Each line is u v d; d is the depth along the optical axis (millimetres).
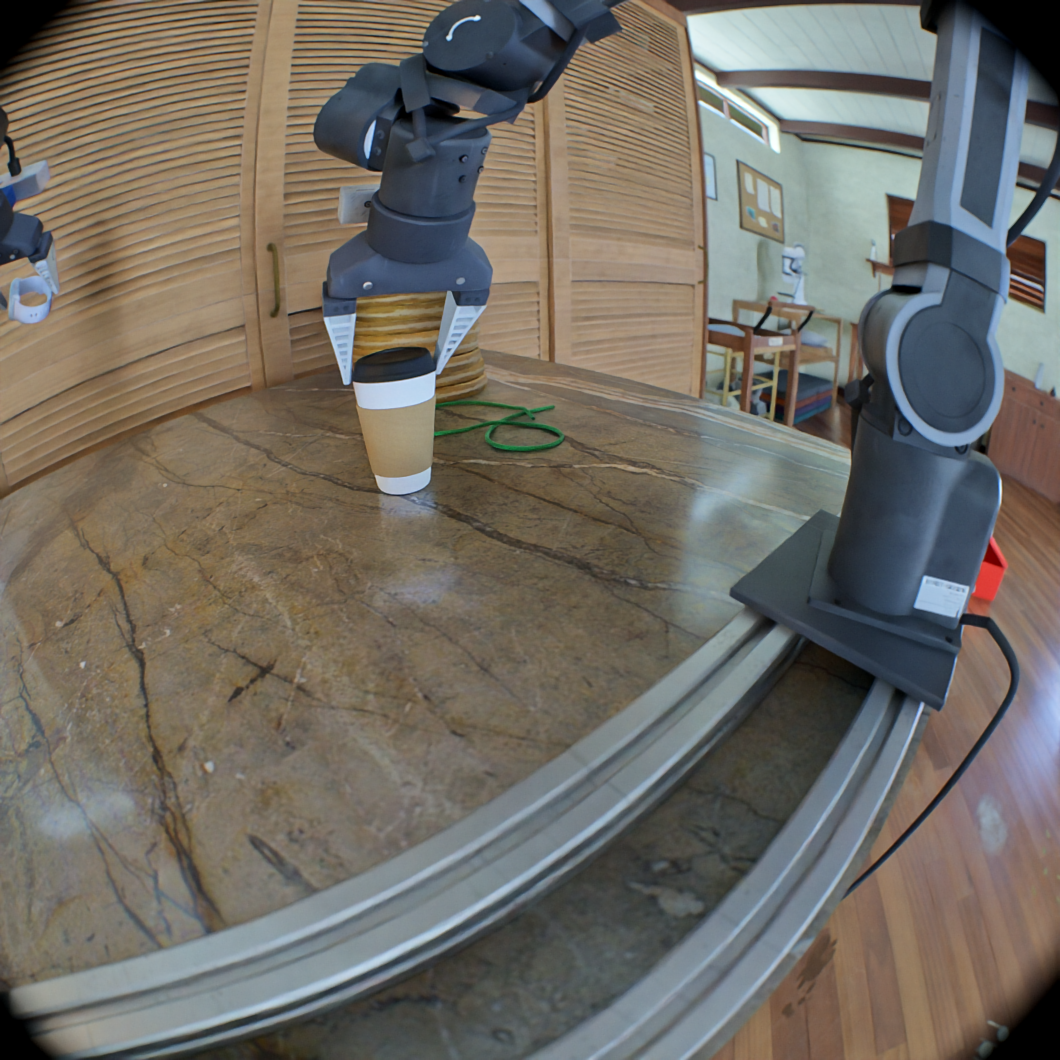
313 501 414
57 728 179
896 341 145
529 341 1421
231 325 908
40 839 116
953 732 975
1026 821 609
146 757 180
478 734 213
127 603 287
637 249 1498
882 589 198
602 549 339
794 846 122
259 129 699
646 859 155
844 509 219
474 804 181
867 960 525
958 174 99
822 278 3950
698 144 1482
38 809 129
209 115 626
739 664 199
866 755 151
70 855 117
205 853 144
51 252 244
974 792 776
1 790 127
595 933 130
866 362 210
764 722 206
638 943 125
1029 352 2354
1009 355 2563
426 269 292
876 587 200
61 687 206
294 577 318
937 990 376
